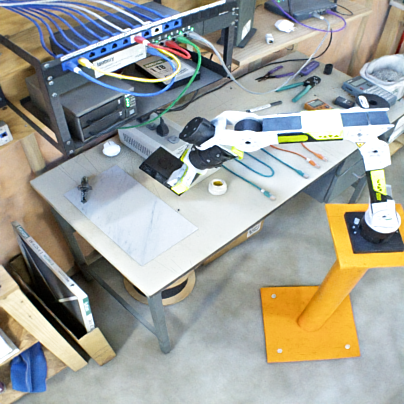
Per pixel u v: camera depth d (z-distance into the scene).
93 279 1.924
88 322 1.340
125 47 0.843
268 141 0.872
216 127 0.901
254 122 0.876
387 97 1.595
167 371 1.667
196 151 0.950
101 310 1.829
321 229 2.145
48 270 1.356
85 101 0.920
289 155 1.418
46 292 1.612
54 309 1.697
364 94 1.540
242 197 1.298
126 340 1.746
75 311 1.400
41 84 0.789
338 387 1.635
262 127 0.894
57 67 0.763
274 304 1.866
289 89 1.654
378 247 1.137
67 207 1.252
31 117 1.170
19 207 1.405
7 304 1.018
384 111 0.837
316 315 1.628
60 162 1.427
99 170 1.348
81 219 1.226
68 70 0.786
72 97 0.929
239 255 2.036
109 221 1.223
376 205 1.028
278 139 0.859
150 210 1.253
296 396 1.611
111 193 1.288
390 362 1.703
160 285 1.104
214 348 1.740
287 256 2.040
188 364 1.691
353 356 1.712
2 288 0.978
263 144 0.881
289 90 1.649
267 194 1.296
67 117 0.936
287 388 1.633
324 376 1.667
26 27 0.957
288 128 0.855
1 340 1.173
